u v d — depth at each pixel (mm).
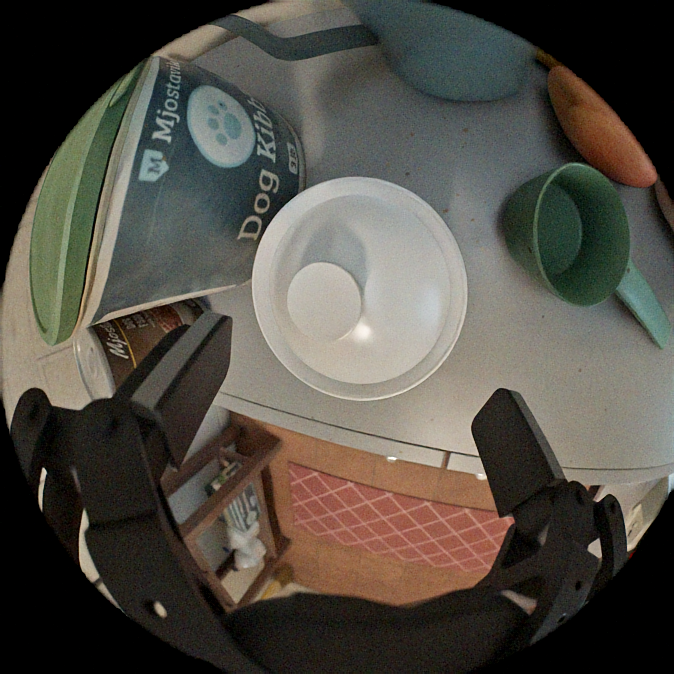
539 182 89
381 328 105
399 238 99
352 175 160
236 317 222
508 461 70
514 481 65
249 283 208
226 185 107
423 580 1413
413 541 1309
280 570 1956
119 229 71
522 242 105
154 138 63
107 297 88
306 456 1363
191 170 86
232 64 153
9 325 320
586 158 90
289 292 98
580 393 148
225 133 94
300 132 161
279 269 119
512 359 160
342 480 1325
